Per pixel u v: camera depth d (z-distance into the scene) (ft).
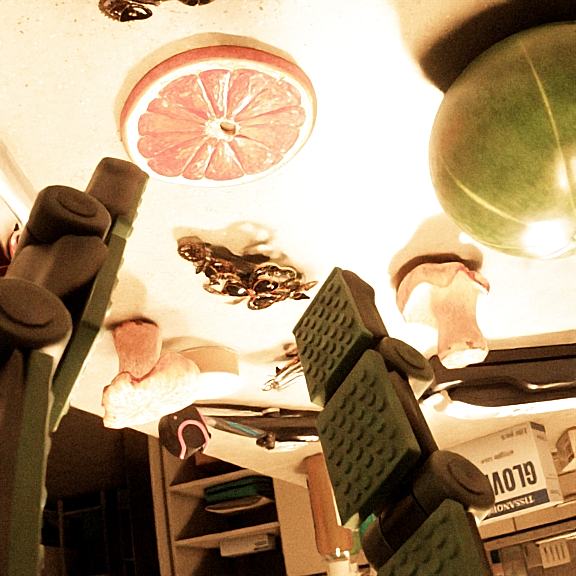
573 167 0.764
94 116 0.884
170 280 1.336
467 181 0.834
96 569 15.156
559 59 0.745
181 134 0.937
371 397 0.466
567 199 0.794
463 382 1.997
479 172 0.813
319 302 0.605
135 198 0.476
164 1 0.681
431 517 0.394
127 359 1.428
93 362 1.628
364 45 0.866
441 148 0.851
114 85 0.841
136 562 8.654
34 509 0.217
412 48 0.885
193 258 1.251
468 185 0.837
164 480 9.381
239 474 8.958
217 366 1.654
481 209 0.852
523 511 3.055
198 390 1.433
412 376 0.502
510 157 0.780
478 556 0.355
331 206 1.204
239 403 2.105
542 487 2.960
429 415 2.650
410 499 0.412
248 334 1.642
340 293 0.577
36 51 0.755
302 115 0.947
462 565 0.347
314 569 8.114
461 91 0.819
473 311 1.491
